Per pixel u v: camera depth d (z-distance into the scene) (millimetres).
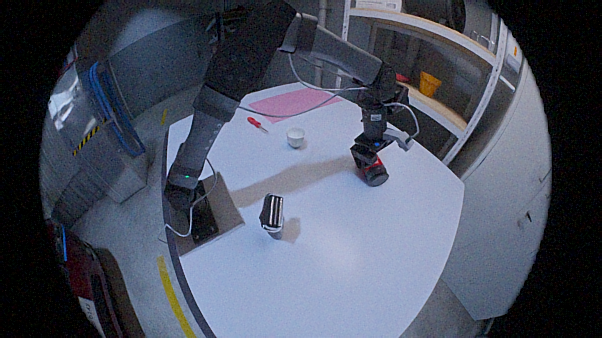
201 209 313
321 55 154
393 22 472
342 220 350
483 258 311
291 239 320
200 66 3576
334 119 665
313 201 387
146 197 1176
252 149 519
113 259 587
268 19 98
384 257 280
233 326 177
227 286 238
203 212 319
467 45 160
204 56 3418
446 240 274
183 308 576
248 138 562
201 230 295
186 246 272
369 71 188
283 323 193
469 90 427
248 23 95
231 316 193
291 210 369
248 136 570
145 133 2116
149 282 621
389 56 766
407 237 305
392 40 660
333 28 1016
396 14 327
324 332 177
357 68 180
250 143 541
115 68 1446
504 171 213
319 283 253
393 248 291
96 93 389
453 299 464
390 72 193
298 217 357
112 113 663
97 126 499
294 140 478
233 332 166
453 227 296
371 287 236
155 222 1009
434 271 225
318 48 144
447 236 282
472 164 398
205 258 274
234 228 320
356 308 208
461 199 361
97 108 462
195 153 191
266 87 2759
